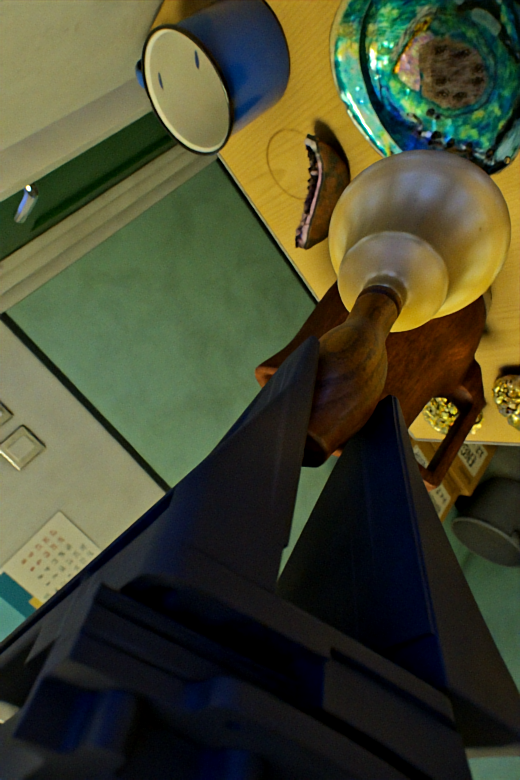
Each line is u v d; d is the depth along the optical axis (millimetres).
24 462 1354
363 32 335
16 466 1343
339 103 393
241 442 93
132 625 68
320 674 76
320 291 558
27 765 70
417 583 103
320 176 408
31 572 1351
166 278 1614
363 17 312
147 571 70
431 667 92
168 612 75
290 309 1867
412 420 372
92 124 567
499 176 355
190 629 73
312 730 68
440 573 107
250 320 1771
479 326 392
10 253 1259
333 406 129
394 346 354
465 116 334
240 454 91
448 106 338
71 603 92
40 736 63
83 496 1436
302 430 108
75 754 63
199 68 429
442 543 114
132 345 1539
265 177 495
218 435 1672
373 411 142
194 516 77
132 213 1573
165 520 76
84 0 358
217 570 73
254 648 82
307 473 1855
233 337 1729
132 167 1361
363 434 147
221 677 66
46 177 862
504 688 97
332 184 413
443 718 85
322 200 414
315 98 404
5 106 407
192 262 1667
